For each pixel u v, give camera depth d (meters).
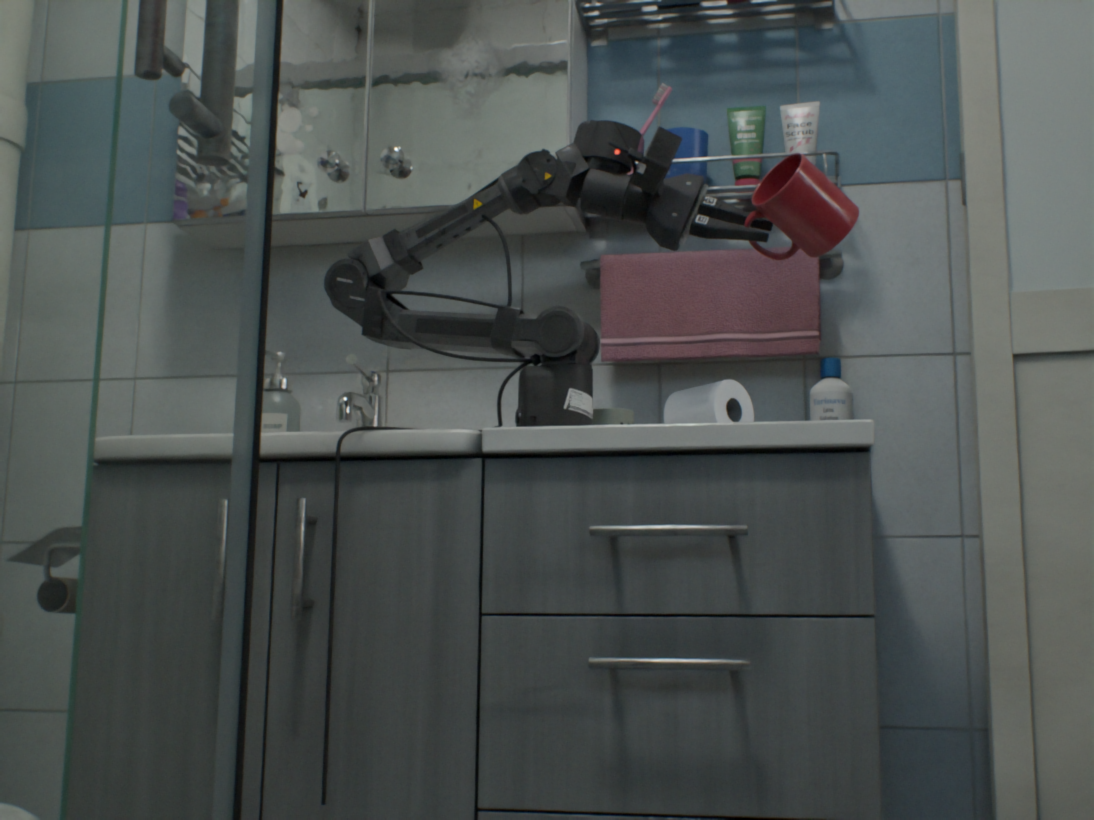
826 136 2.024
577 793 1.515
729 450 1.556
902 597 1.880
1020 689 1.666
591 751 1.521
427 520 1.607
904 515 1.900
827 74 2.041
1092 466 1.697
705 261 1.956
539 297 2.062
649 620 1.536
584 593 1.556
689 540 1.544
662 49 2.100
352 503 1.629
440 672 1.570
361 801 1.560
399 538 1.610
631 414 1.861
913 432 1.919
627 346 1.956
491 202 1.748
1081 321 1.726
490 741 1.544
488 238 2.096
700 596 1.530
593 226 2.064
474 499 1.601
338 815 1.562
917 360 1.937
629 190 1.696
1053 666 1.668
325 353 2.112
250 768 1.592
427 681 1.571
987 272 1.770
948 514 1.889
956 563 1.875
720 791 1.487
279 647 1.613
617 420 1.844
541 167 1.728
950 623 1.861
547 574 1.568
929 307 1.947
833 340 1.965
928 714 1.845
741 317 1.932
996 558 1.702
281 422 2.014
